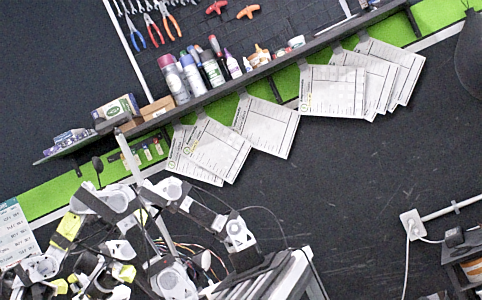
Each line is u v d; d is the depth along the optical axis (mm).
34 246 3884
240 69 3512
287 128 3469
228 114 3564
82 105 3733
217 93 3291
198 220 2180
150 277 1676
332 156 3472
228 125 3571
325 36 3148
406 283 3461
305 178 3514
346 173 3466
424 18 3308
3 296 1669
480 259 3029
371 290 3503
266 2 3461
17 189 3870
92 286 2089
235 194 3602
